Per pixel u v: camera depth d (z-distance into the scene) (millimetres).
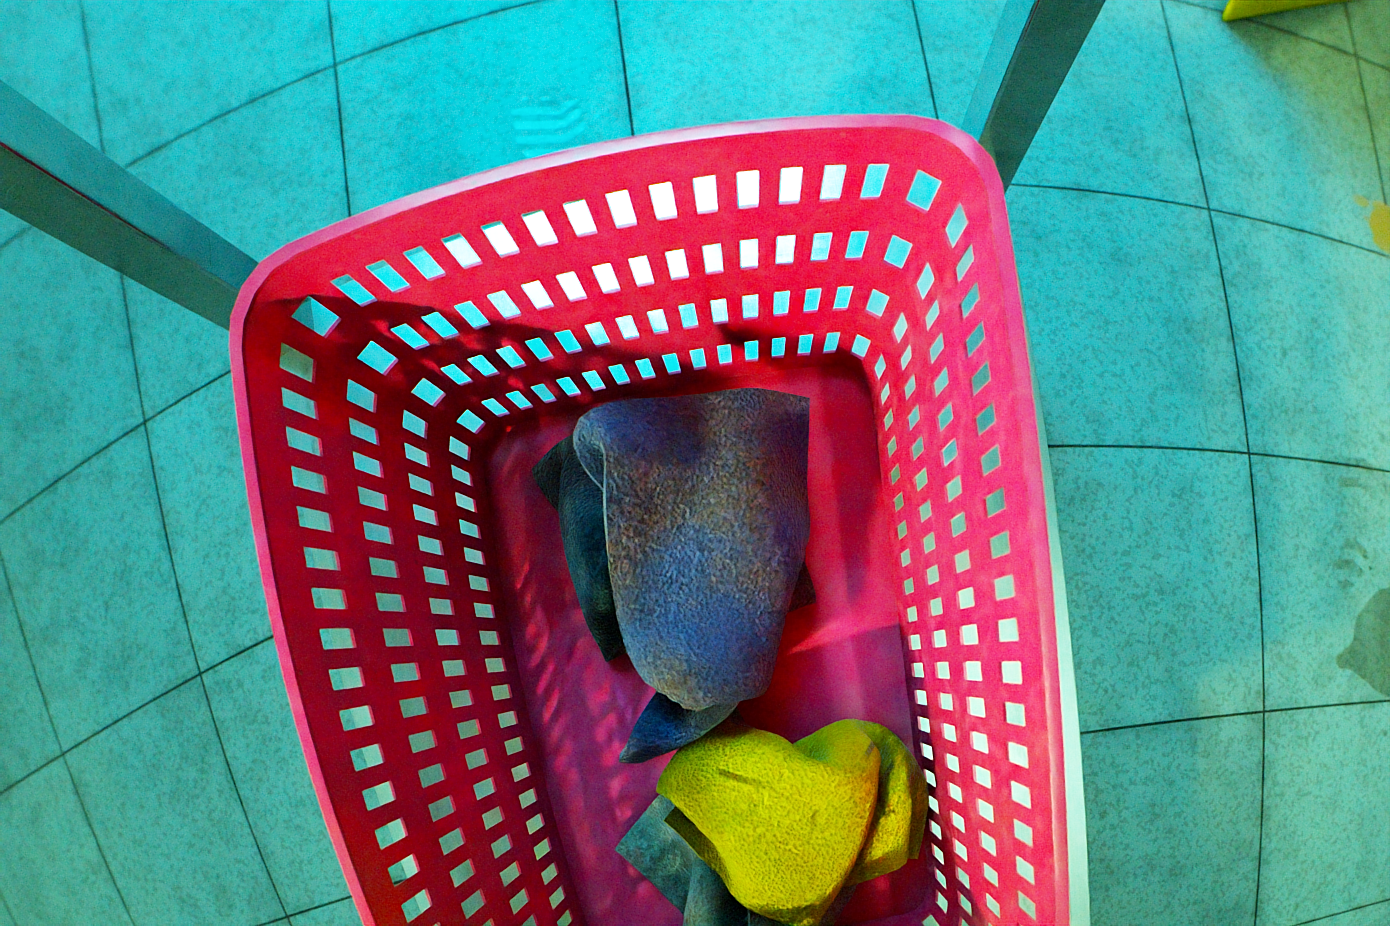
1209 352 498
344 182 283
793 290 265
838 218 213
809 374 350
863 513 396
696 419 290
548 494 341
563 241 188
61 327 244
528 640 389
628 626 328
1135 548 579
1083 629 607
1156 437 533
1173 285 463
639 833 449
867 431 373
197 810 496
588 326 309
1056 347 485
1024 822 329
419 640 293
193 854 512
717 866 414
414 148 287
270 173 255
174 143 207
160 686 434
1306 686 667
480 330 227
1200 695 653
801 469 347
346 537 229
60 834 449
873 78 337
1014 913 369
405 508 268
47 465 296
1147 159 396
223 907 544
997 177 175
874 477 387
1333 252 448
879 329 304
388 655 269
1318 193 414
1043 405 509
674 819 397
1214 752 682
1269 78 347
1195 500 565
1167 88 356
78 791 440
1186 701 654
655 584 322
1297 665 655
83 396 283
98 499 333
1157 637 620
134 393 304
